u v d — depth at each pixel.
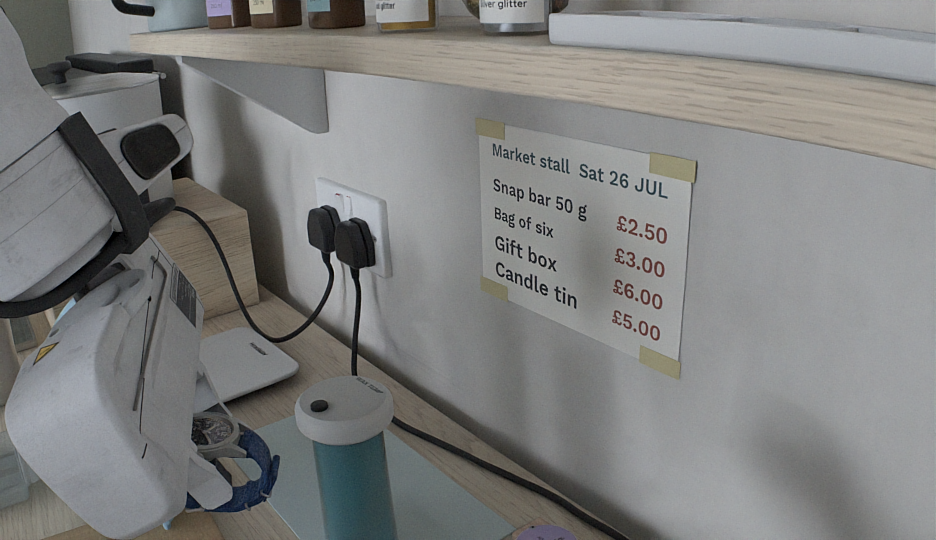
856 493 0.405
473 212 0.642
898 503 0.383
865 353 0.383
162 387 0.323
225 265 0.926
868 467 0.395
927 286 0.346
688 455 0.510
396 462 0.652
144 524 0.272
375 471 0.503
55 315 0.819
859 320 0.382
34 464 0.255
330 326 0.946
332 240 0.821
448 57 0.316
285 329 0.919
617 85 0.247
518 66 0.283
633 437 0.551
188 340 0.386
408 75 0.343
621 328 0.530
